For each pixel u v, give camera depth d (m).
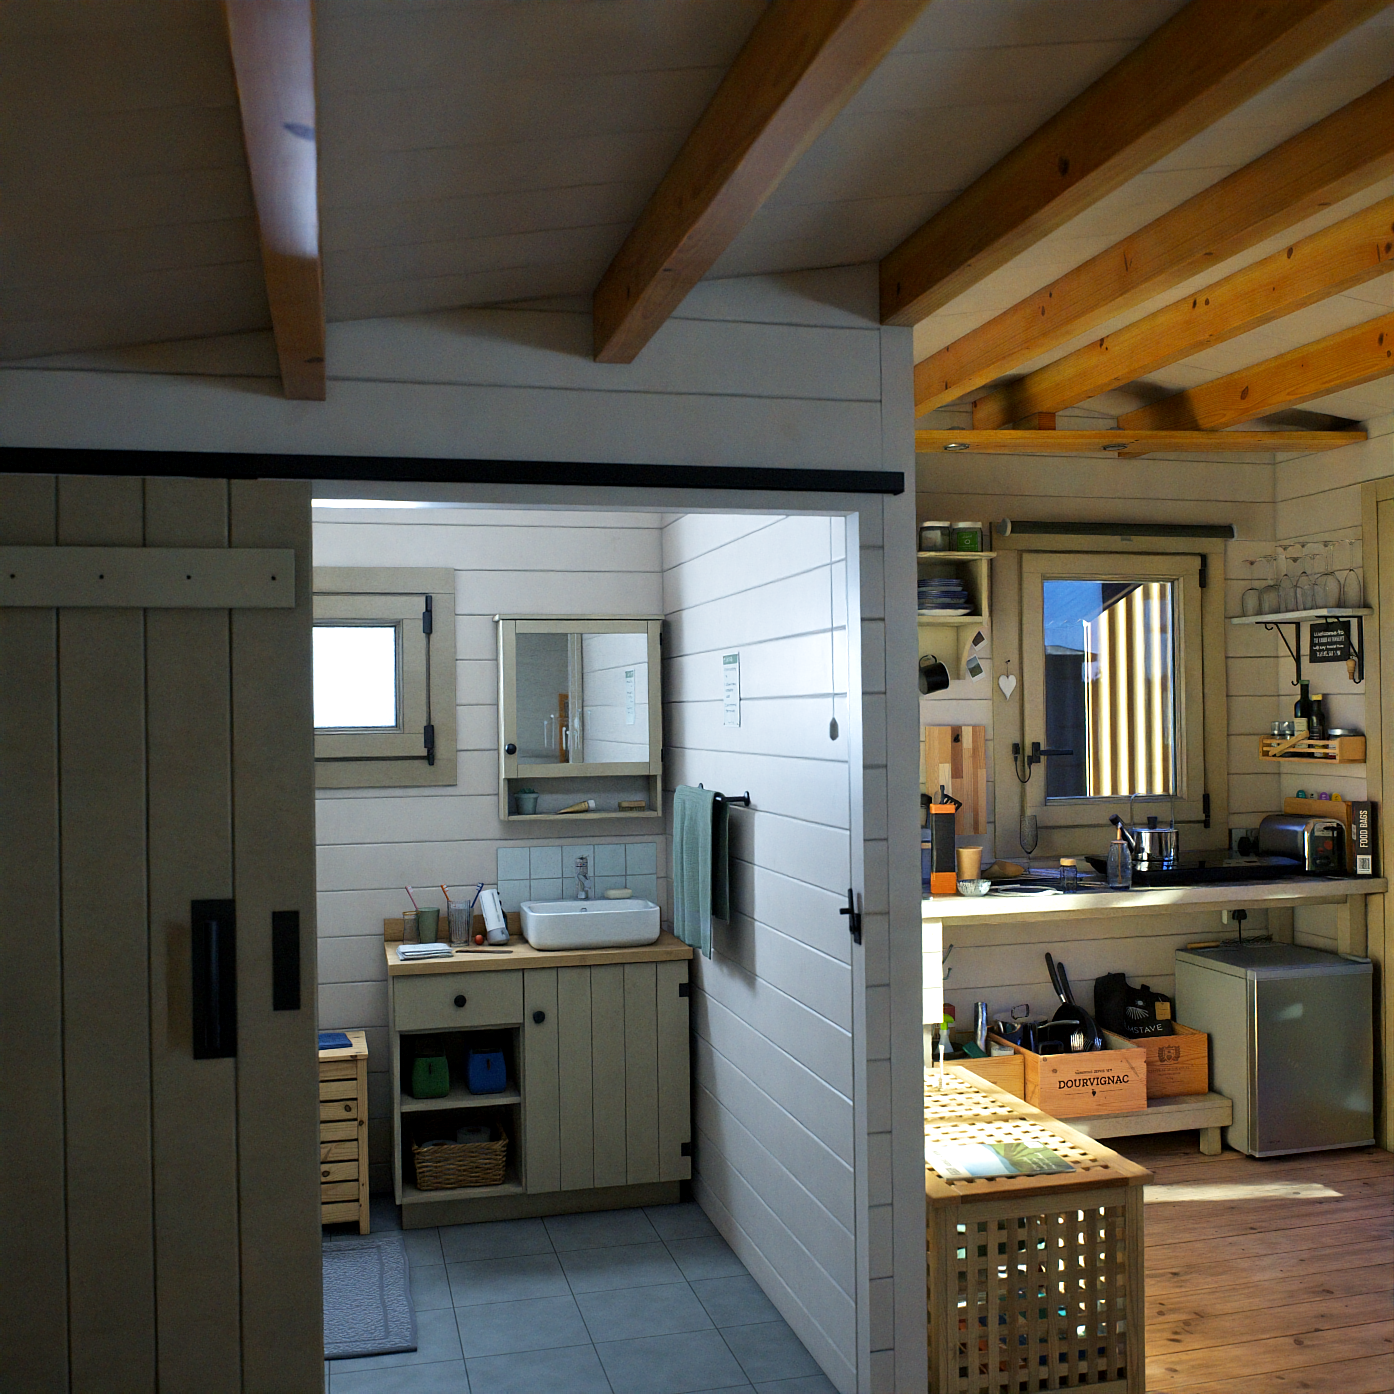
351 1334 3.427
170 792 2.436
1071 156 2.075
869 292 2.812
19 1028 2.372
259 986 2.467
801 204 2.354
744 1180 3.849
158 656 2.434
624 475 2.632
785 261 2.694
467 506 2.661
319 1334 2.485
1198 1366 3.206
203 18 1.390
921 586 4.740
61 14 1.332
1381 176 2.313
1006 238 2.301
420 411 2.596
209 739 2.452
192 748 2.445
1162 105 1.844
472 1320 3.515
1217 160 2.514
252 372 2.525
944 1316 2.908
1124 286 2.978
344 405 2.563
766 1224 3.644
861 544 2.803
